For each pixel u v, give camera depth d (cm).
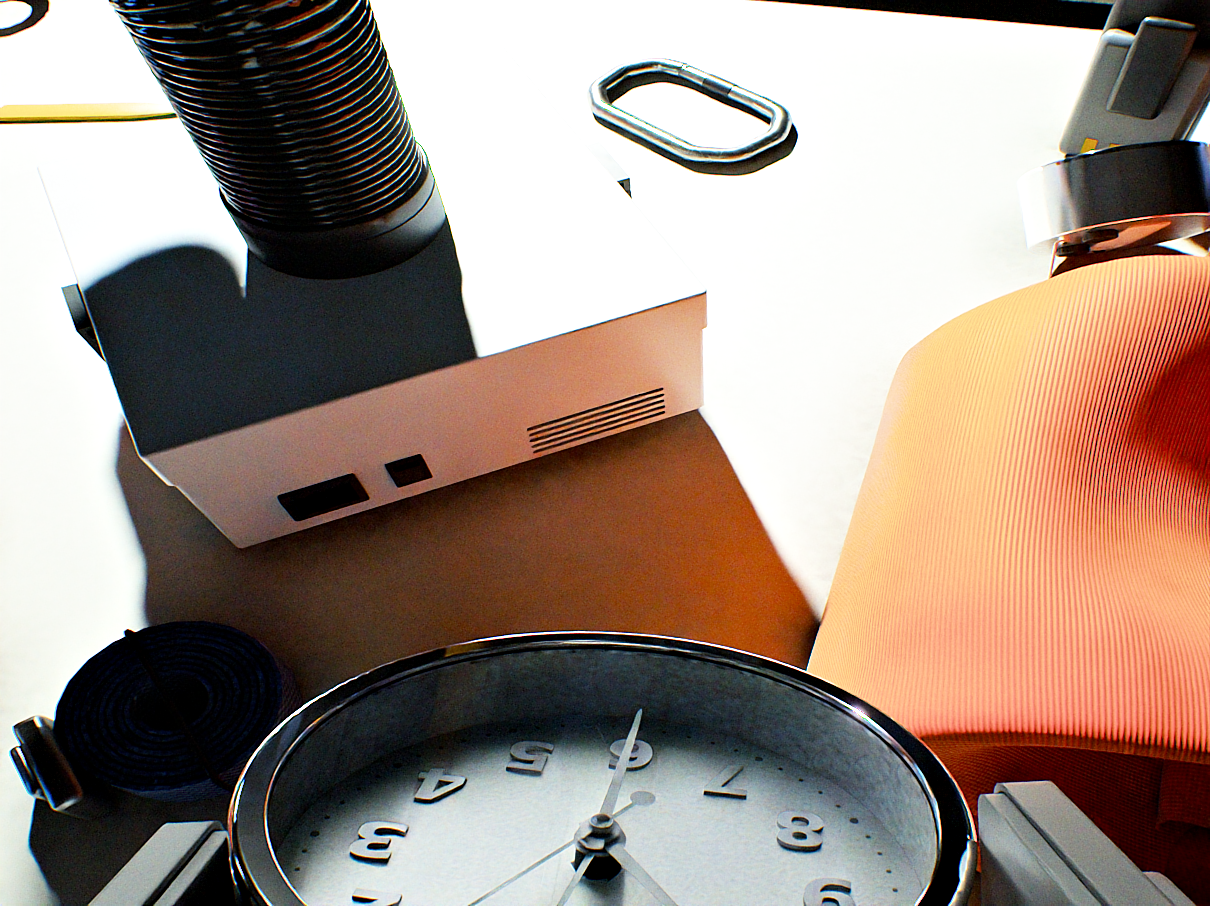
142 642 45.0
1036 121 63.2
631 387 48.2
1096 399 40.4
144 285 46.0
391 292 44.8
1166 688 33.9
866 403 52.6
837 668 40.8
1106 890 10.0
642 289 44.0
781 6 71.3
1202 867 36.5
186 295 45.5
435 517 50.5
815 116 64.8
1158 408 41.2
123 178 50.1
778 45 68.9
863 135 63.6
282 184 40.6
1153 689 33.9
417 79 52.8
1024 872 11.3
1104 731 33.5
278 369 42.8
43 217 64.3
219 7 33.8
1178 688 33.9
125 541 50.9
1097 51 54.8
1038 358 41.4
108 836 43.0
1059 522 37.7
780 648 45.6
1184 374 41.6
